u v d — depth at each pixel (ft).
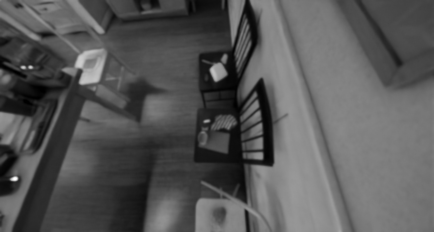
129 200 3.938
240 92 4.435
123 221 3.753
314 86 1.128
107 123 4.919
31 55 6.337
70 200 4.049
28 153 2.108
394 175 0.619
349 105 0.831
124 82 5.554
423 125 0.524
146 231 3.630
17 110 2.141
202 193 3.868
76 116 2.751
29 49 6.845
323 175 0.955
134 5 6.164
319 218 1.057
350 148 0.832
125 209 3.859
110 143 4.628
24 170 2.010
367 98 0.728
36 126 2.175
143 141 4.567
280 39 1.608
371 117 0.711
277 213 1.888
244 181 3.900
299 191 1.361
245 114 3.781
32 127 2.256
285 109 1.548
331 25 0.942
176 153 4.339
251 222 3.298
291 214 1.522
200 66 3.693
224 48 5.819
